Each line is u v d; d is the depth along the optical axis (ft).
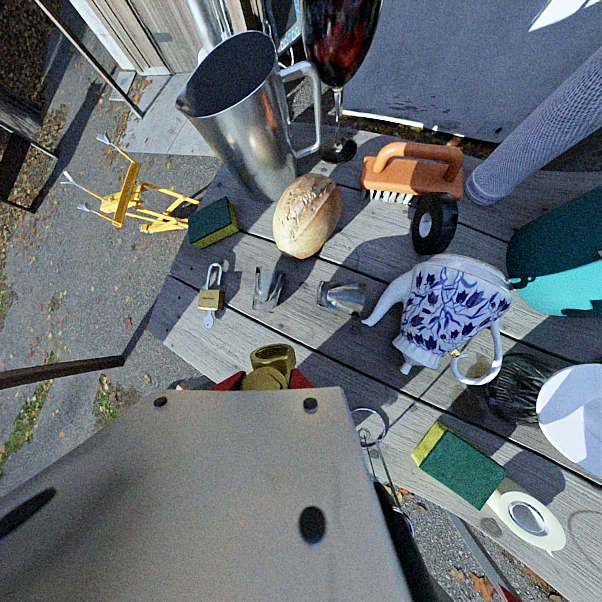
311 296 0.913
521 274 0.638
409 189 0.731
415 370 0.768
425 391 0.748
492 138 2.849
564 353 0.621
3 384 2.662
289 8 3.044
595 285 0.463
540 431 0.613
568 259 0.487
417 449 0.701
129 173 3.001
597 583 0.564
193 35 4.654
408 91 2.789
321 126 0.729
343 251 0.899
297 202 0.697
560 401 0.449
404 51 2.401
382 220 0.869
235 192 1.096
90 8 5.696
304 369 0.884
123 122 6.362
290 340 0.917
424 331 0.575
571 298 0.522
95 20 5.892
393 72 2.642
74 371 3.459
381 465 0.752
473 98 2.530
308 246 0.788
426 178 0.706
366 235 0.880
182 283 1.119
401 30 2.268
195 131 5.059
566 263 0.492
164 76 6.040
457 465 0.593
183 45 4.964
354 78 2.937
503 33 2.080
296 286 0.936
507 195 0.731
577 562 0.572
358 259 0.878
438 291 0.518
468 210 0.772
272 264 0.980
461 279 0.460
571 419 0.441
